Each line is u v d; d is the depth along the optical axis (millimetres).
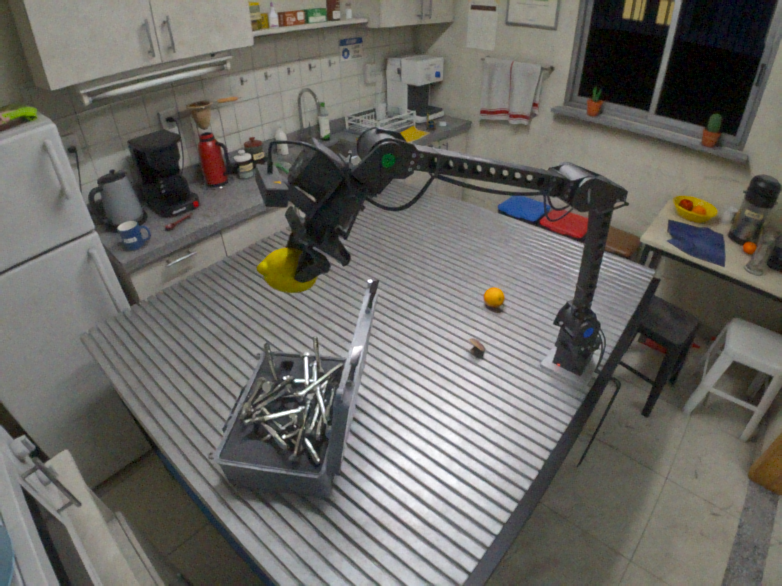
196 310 1376
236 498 865
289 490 869
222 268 1551
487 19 2444
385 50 2710
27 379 1300
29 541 506
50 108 1498
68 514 796
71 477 865
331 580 740
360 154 639
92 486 1657
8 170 1040
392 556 787
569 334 1085
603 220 850
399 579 743
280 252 659
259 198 1929
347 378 698
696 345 2302
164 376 1149
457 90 2832
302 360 1030
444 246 1647
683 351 2042
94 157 1716
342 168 599
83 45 1255
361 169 602
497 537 803
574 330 1020
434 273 1514
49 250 1235
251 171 2116
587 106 2251
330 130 2650
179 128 1925
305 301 1389
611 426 1972
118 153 1789
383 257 1589
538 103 2505
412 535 808
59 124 1550
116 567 721
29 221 1139
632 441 1900
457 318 1319
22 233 1135
